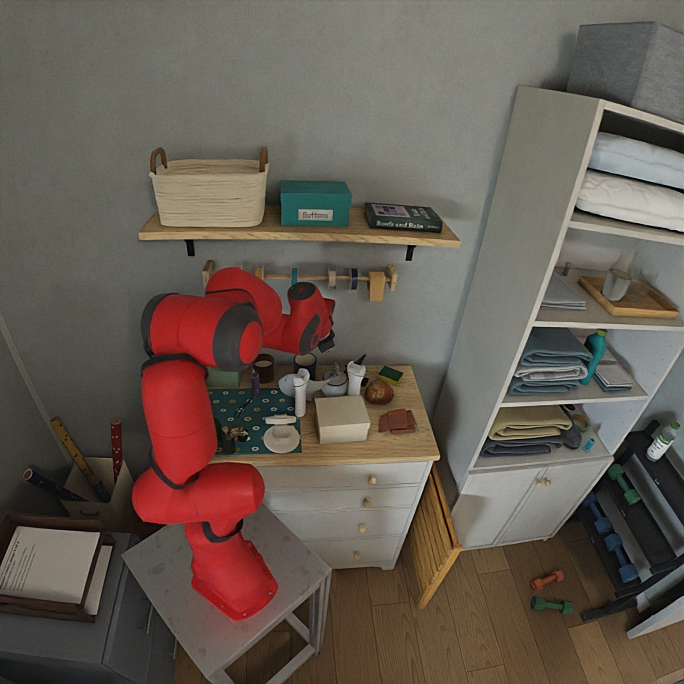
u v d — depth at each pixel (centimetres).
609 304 116.3
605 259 142.4
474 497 156.0
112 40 86.6
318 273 137.5
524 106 102.4
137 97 96.8
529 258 105.6
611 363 148.3
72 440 166.6
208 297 65.8
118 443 167.4
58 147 100.6
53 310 132.2
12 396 136.2
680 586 152.8
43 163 102.3
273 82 100.1
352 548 163.8
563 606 164.1
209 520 72.3
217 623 82.7
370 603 168.2
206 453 65.5
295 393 130.5
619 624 160.1
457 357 157.6
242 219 102.8
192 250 126.4
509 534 182.9
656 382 131.7
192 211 99.0
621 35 75.8
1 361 129.8
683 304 119.5
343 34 94.4
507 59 101.1
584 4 91.5
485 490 153.8
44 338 138.6
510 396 128.8
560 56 100.8
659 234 95.2
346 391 148.6
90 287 129.2
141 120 100.8
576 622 162.1
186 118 102.6
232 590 83.0
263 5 87.6
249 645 82.0
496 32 96.4
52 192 108.0
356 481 133.6
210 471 73.0
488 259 130.4
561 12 93.0
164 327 61.5
